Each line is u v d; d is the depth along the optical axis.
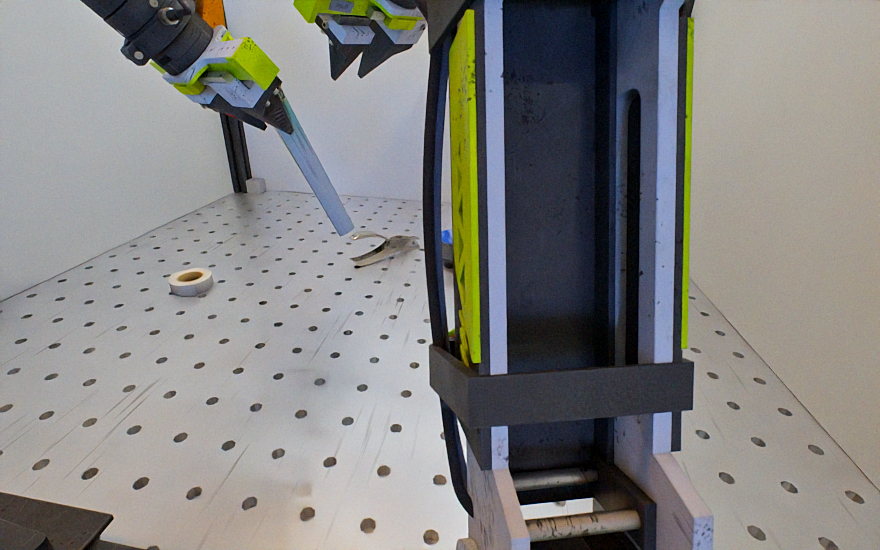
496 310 0.120
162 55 0.341
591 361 0.158
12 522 0.303
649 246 0.128
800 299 0.477
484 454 0.123
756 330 0.548
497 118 0.116
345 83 1.030
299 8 0.337
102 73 0.753
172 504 0.345
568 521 0.130
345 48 0.384
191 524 0.330
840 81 0.448
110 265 0.743
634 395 0.127
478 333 0.120
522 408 0.123
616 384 0.126
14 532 0.283
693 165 0.760
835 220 0.439
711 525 0.115
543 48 0.147
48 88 0.665
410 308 0.629
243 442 0.403
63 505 0.316
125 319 0.589
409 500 0.352
